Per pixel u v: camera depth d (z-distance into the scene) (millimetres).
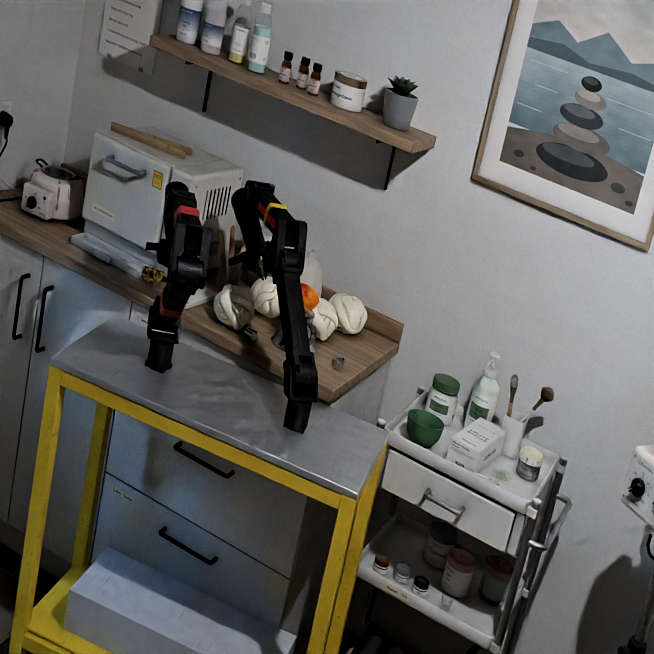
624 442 3125
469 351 3281
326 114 3139
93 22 3669
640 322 3054
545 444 3225
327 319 3171
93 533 3348
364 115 3183
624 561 3178
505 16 3083
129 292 3136
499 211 3177
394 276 3347
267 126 3453
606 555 3198
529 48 3059
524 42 3062
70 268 3212
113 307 3186
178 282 2576
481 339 3260
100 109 3710
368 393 3254
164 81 3587
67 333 3273
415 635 3506
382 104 3279
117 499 3288
